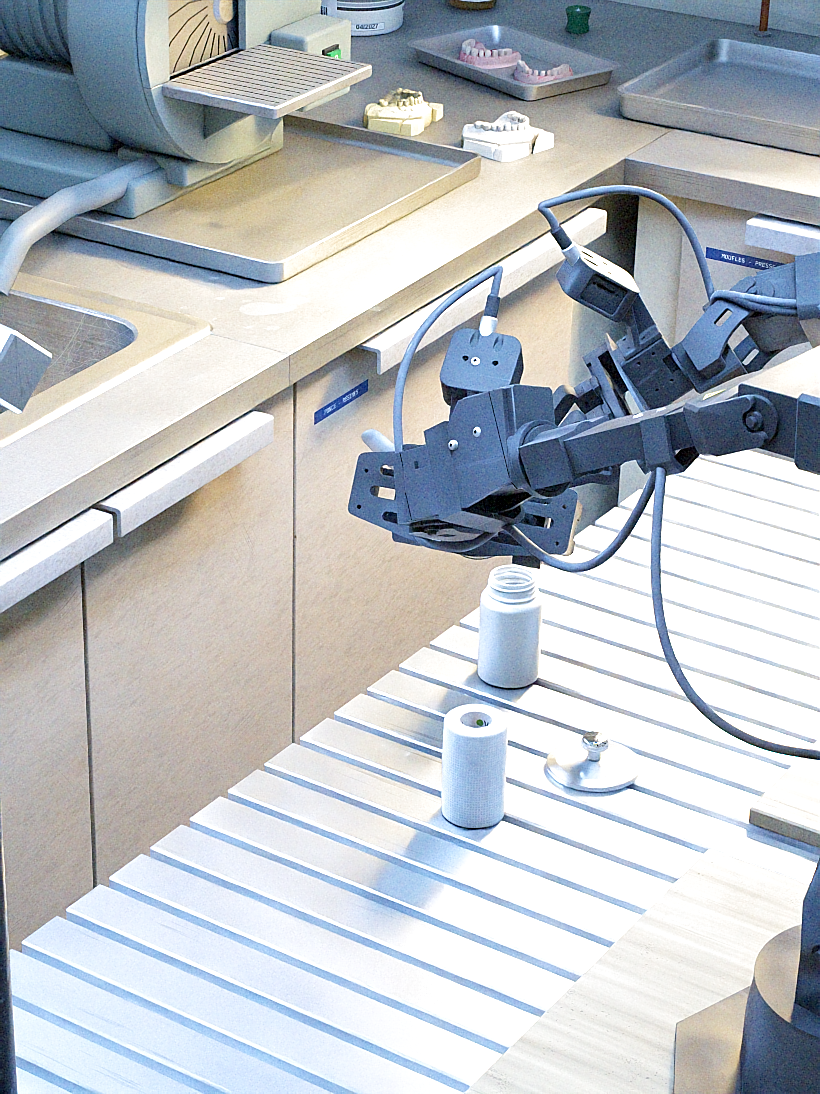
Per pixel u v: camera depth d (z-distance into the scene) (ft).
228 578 7.005
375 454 5.461
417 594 8.065
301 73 7.625
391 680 6.308
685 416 4.448
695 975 5.168
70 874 6.680
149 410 6.493
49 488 6.067
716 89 9.142
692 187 8.358
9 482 6.092
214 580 6.942
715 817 5.816
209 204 7.883
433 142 8.539
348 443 7.411
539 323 8.345
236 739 7.277
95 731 6.609
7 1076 3.962
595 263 5.544
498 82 9.051
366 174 8.181
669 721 6.162
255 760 7.408
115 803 6.787
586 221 8.218
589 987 5.123
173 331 6.955
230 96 7.397
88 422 6.417
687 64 9.261
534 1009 5.148
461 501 4.913
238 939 5.351
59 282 7.257
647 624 6.629
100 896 5.446
